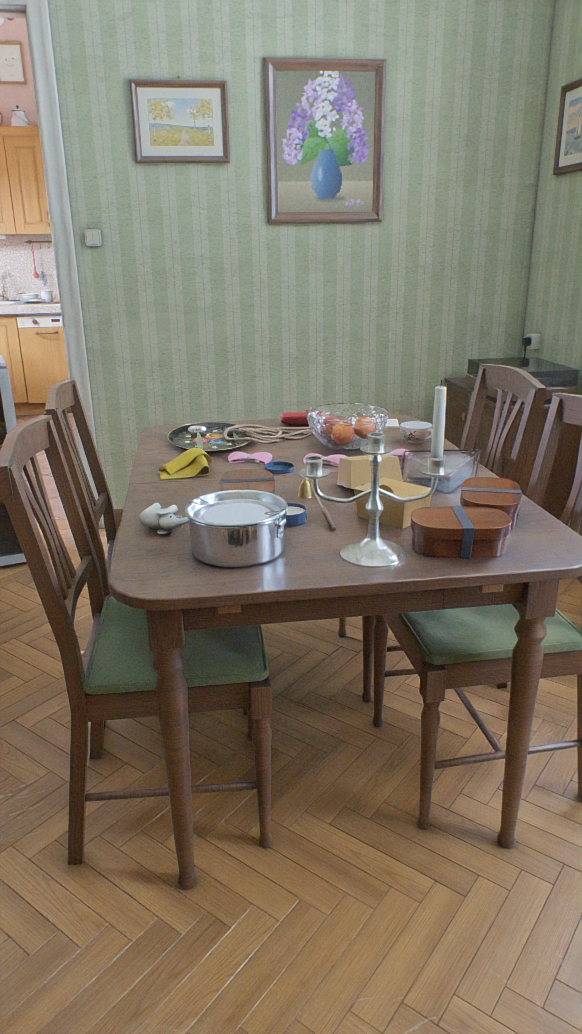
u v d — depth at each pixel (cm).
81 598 285.4
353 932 144.6
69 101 295.1
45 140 297.3
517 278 345.7
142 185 309.4
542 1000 131.0
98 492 220.6
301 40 299.3
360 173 319.1
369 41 302.9
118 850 165.2
